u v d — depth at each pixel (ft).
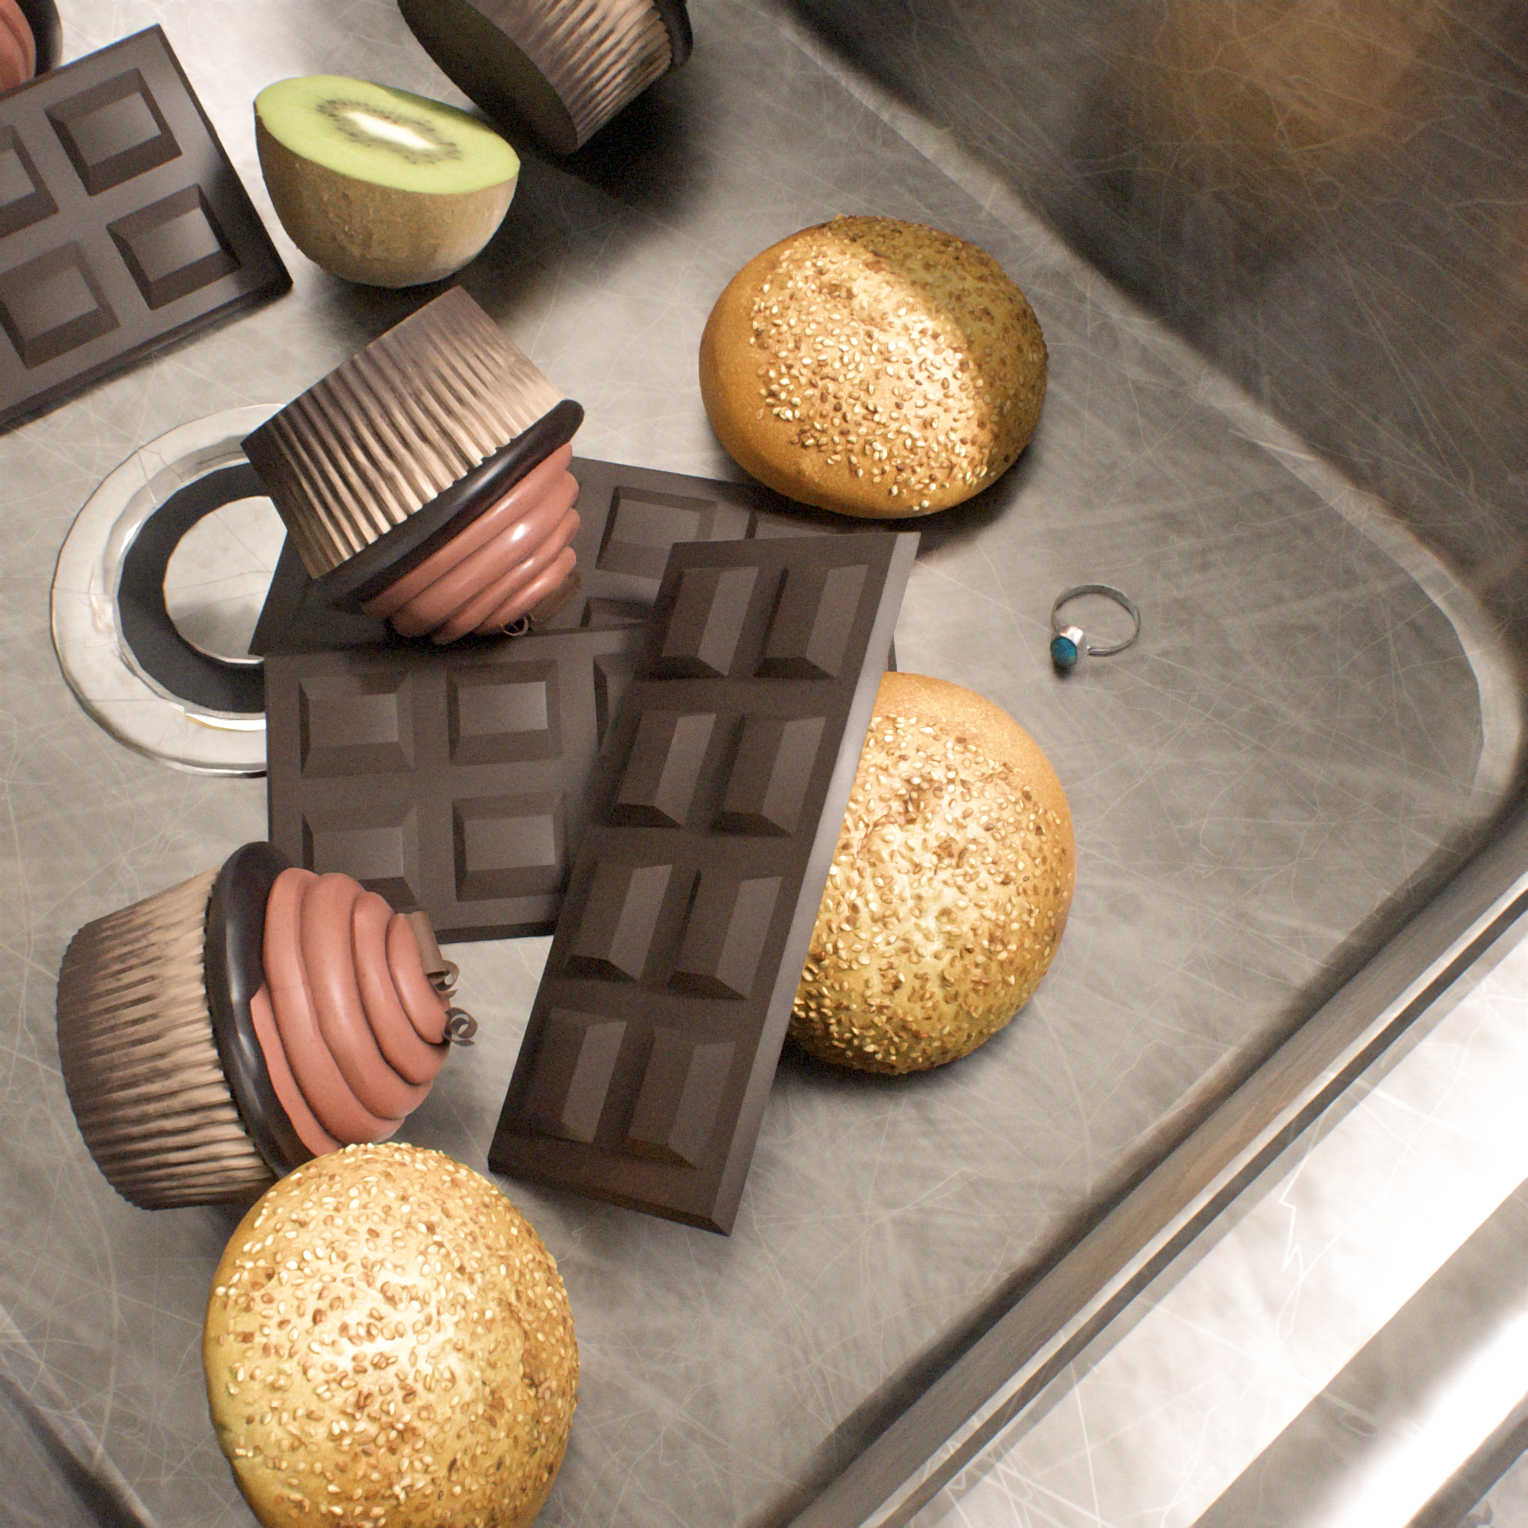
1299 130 1.292
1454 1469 0.664
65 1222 1.274
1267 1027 1.307
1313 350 1.407
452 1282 1.078
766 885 1.197
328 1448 1.021
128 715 1.407
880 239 1.425
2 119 1.482
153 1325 1.248
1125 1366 0.683
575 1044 1.238
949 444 1.390
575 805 1.352
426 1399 1.043
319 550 1.286
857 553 1.254
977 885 1.216
